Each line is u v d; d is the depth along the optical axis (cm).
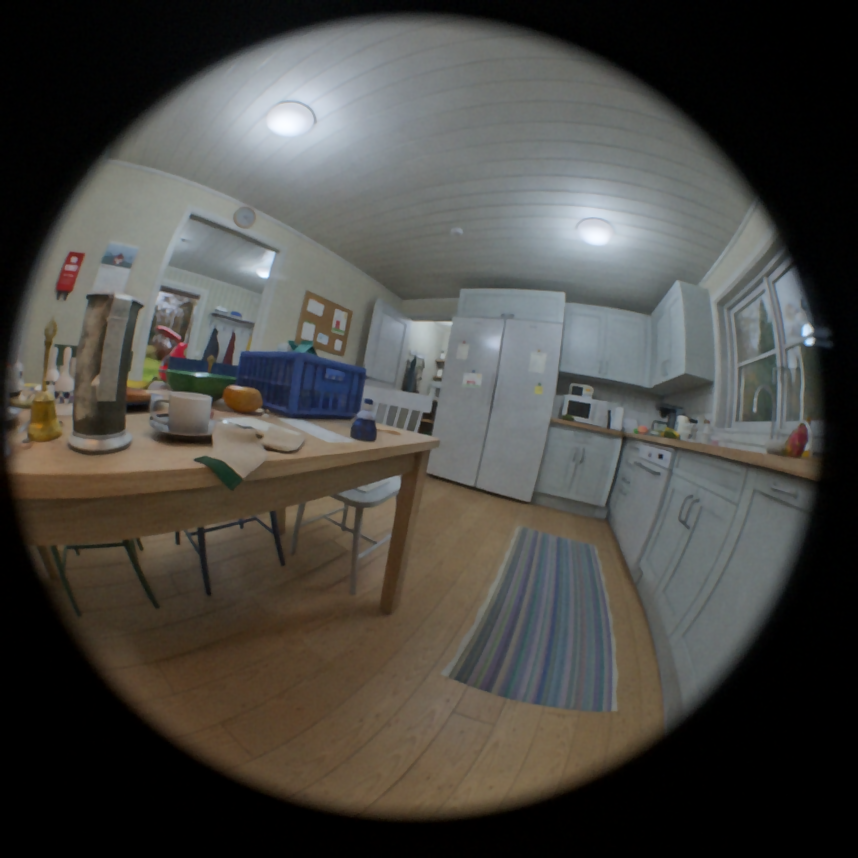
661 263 130.0
